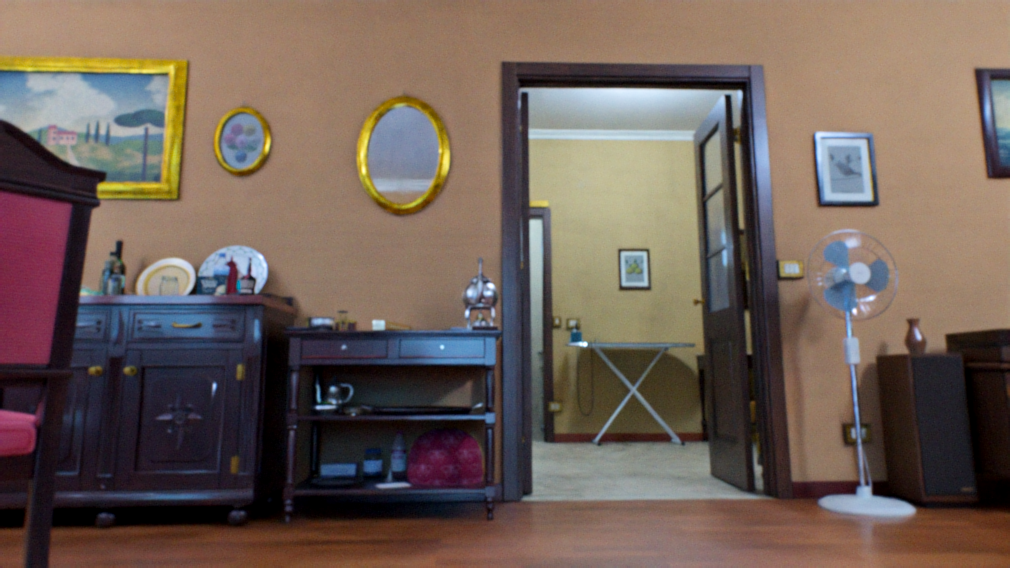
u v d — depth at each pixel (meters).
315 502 2.979
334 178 3.269
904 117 3.442
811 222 3.332
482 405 2.877
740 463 3.351
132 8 3.366
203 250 3.186
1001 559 2.065
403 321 3.171
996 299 3.307
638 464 4.371
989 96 3.441
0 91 3.262
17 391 2.590
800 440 3.158
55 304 1.319
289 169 3.267
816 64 3.469
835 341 3.240
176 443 2.580
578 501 3.042
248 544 2.273
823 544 2.244
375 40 3.392
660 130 6.372
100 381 2.606
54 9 3.348
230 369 2.633
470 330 2.798
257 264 3.161
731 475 3.486
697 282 6.229
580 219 6.280
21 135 1.265
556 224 6.263
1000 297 3.309
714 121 3.746
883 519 2.646
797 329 3.242
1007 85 3.485
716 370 3.737
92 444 2.568
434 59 3.389
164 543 2.298
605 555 2.105
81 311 2.644
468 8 3.441
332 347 2.706
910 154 3.411
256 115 3.276
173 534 2.432
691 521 2.607
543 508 2.879
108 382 2.606
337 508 2.903
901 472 2.998
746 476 3.270
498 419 3.116
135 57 3.325
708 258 3.914
